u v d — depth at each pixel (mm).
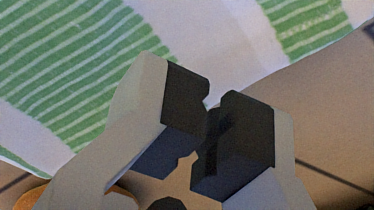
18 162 218
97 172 85
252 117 111
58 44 175
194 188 115
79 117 205
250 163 106
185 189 337
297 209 102
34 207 90
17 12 160
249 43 189
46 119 202
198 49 191
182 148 104
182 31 184
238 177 110
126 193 304
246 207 112
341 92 263
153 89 102
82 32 173
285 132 114
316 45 187
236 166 108
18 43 171
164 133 101
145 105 99
